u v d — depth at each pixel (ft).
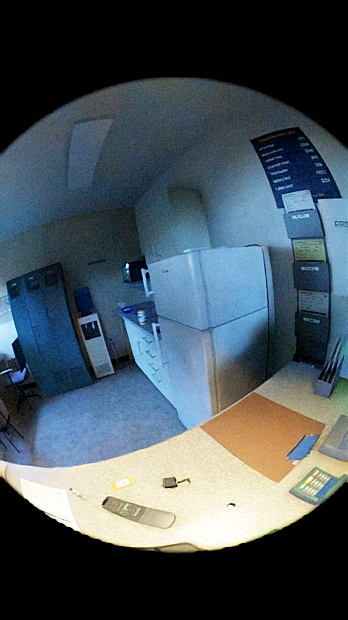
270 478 0.802
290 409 1.480
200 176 4.520
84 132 2.028
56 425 5.279
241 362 3.520
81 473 1.021
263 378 4.018
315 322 2.900
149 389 7.615
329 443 0.739
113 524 0.451
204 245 5.144
